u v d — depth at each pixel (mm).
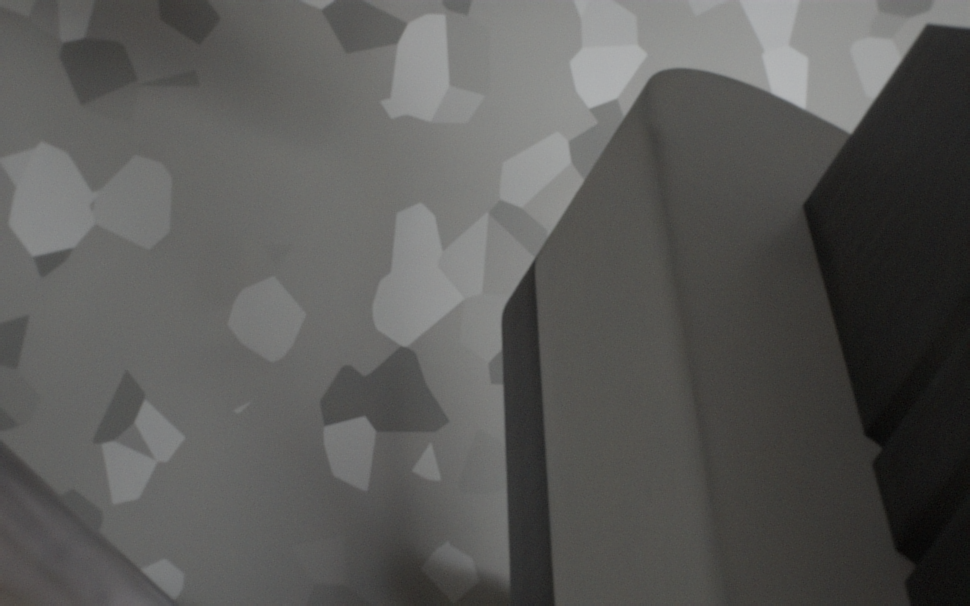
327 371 96
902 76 59
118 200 95
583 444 54
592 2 95
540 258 63
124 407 96
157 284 95
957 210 53
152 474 96
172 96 95
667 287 53
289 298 96
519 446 58
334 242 96
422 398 97
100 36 94
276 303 96
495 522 97
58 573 67
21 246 95
